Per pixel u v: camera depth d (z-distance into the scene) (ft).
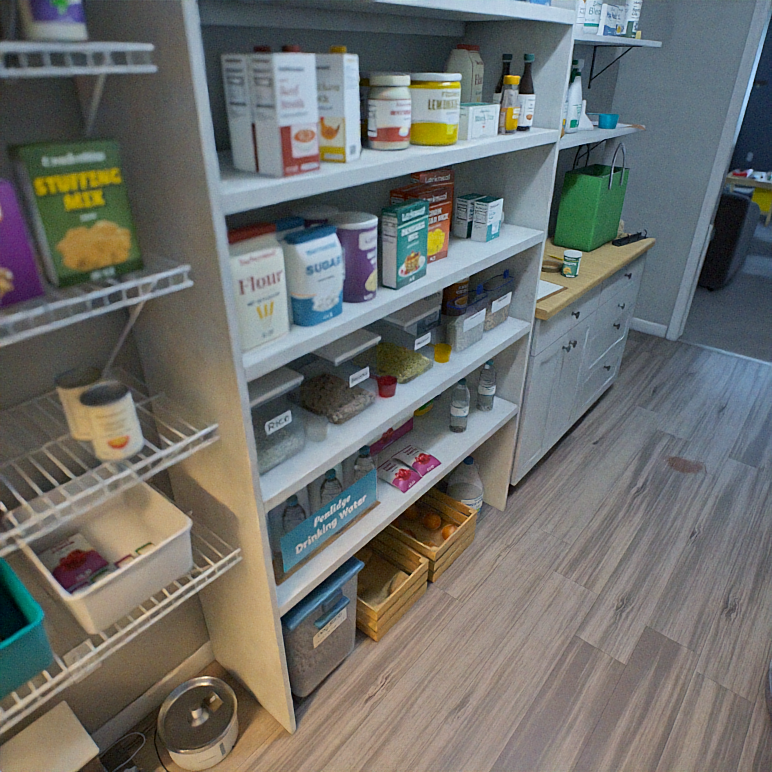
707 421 9.806
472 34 5.522
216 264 2.930
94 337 3.789
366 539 5.081
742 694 5.556
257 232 3.253
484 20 5.362
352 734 5.233
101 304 3.751
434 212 4.714
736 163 28.925
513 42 5.301
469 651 5.987
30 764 3.937
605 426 9.659
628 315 9.540
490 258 5.137
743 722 5.313
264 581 4.172
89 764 4.809
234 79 3.078
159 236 3.201
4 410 3.466
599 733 5.241
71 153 2.364
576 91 7.089
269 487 3.936
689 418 9.885
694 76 10.452
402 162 3.752
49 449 3.798
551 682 5.685
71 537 3.833
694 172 11.081
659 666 5.830
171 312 3.464
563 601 6.545
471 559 7.094
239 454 3.614
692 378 11.122
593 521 7.681
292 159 3.153
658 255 12.140
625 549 7.242
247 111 3.118
